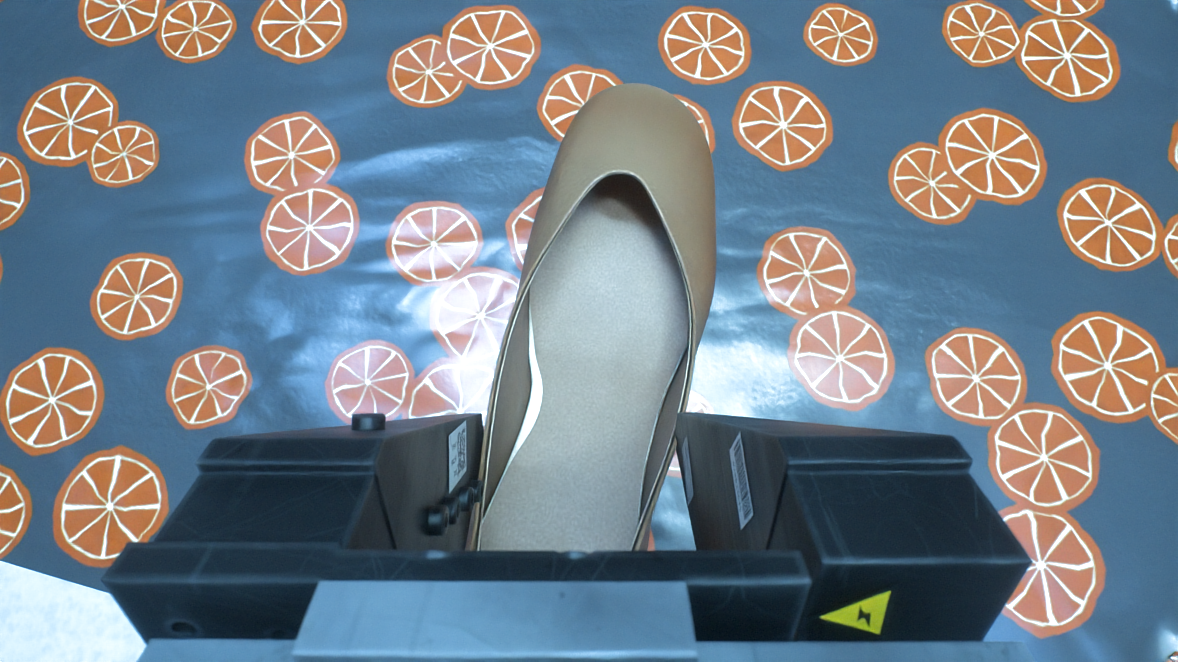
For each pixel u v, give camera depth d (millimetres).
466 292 259
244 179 273
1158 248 261
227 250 265
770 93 281
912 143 274
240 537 76
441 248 264
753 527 99
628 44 288
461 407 247
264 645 66
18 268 264
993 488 237
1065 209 265
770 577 66
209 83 286
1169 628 224
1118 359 249
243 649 66
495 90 283
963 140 274
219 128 280
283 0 297
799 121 277
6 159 277
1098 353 250
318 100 283
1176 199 266
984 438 242
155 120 281
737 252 262
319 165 275
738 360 251
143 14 296
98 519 238
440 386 249
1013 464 239
